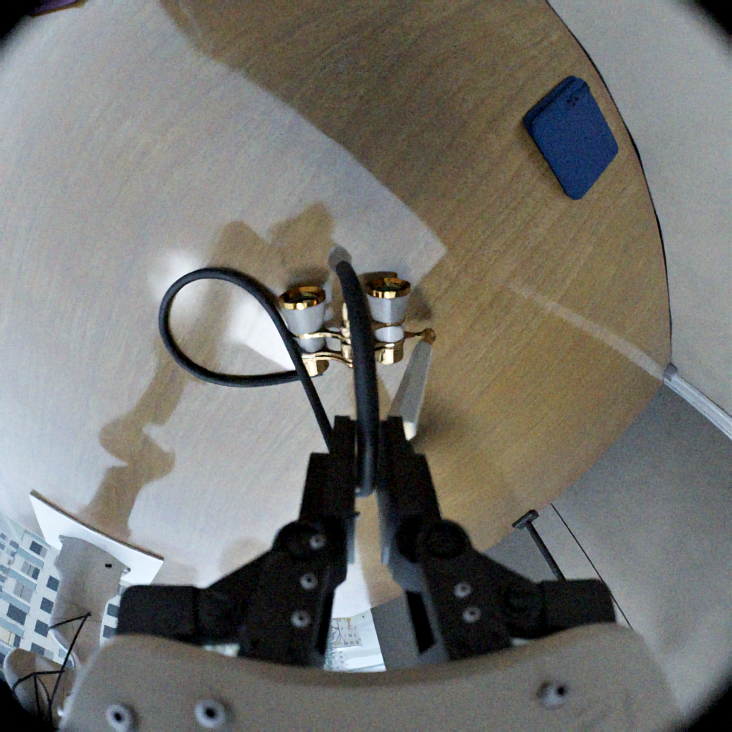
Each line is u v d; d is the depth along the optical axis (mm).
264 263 190
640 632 286
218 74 111
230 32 93
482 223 206
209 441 257
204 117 126
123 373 200
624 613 359
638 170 196
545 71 136
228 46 100
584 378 340
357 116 149
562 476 497
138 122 111
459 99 150
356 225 190
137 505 289
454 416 309
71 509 277
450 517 446
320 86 133
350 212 185
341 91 137
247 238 178
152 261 166
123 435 231
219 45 97
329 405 264
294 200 172
